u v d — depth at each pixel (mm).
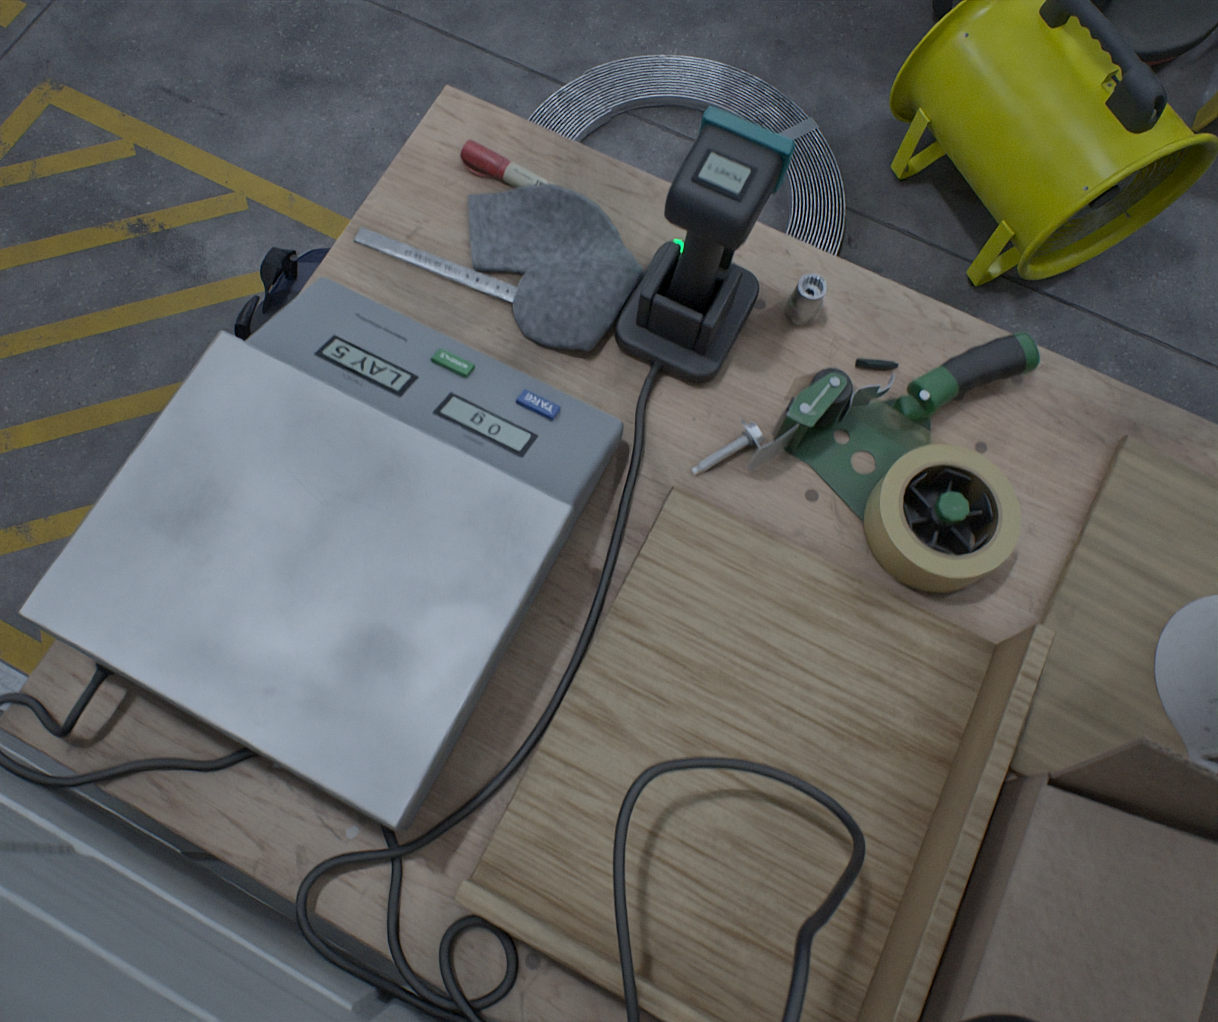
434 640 754
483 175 1029
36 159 2100
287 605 761
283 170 2102
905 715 843
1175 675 836
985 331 982
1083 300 2029
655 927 784
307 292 924
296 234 2050
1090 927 665
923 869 776
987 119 1806
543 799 815
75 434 1892
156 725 841
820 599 875
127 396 1920
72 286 2000
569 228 1002
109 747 834
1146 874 666
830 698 846
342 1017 632
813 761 829
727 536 893
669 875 797
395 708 736
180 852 895
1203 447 944
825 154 2101
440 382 883
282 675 743
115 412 1908
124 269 2015
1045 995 656
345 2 2259
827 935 784
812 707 844
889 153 2144
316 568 771
